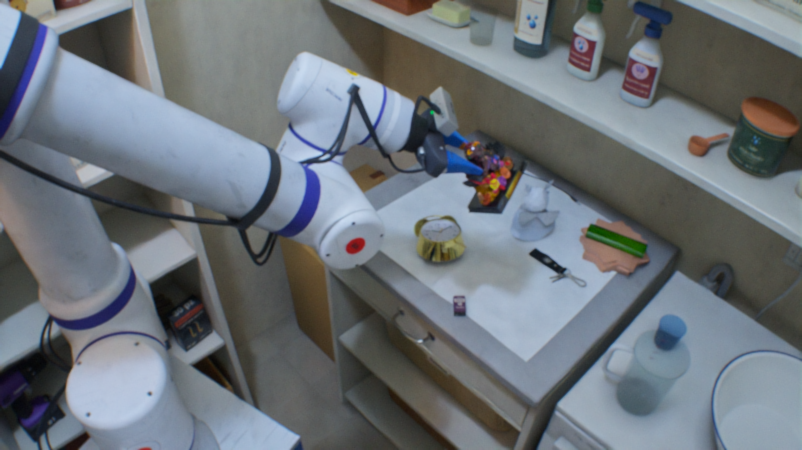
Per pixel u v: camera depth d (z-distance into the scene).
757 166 1.000
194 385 1.092
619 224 1.439
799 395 1.066
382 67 2.011
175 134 0.602
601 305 1.291
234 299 2.070
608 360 1.111
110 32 1.155
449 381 1.610
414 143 0.932
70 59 0.521
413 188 1.574
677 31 1.192
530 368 1.165
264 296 2.182
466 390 1.557
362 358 1.745
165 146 0.595
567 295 1.310
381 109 0.875
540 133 1.636
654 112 1.172
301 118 0.859
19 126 0.481
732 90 1.157
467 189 1.577
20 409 1.282
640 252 1.347
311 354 2.210
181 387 1.086
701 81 1.205
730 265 1.353
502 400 1.237
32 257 0.727
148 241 1.411
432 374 1.675
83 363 0.788
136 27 1.008
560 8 1.392
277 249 2.104
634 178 1.465
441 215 1.497
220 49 1.522
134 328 0.872
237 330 2.167
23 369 1.262
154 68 1.068
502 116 1.714
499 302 1.291
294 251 1.920
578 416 1.115
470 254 1.394
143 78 1.104
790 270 1.225
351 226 0.785
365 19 1.839
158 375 0.786
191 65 1.482
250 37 1.571
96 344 0.825
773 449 1.033
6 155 0.500
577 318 1.263
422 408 1.625
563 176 1.646
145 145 0.579
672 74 1.252
